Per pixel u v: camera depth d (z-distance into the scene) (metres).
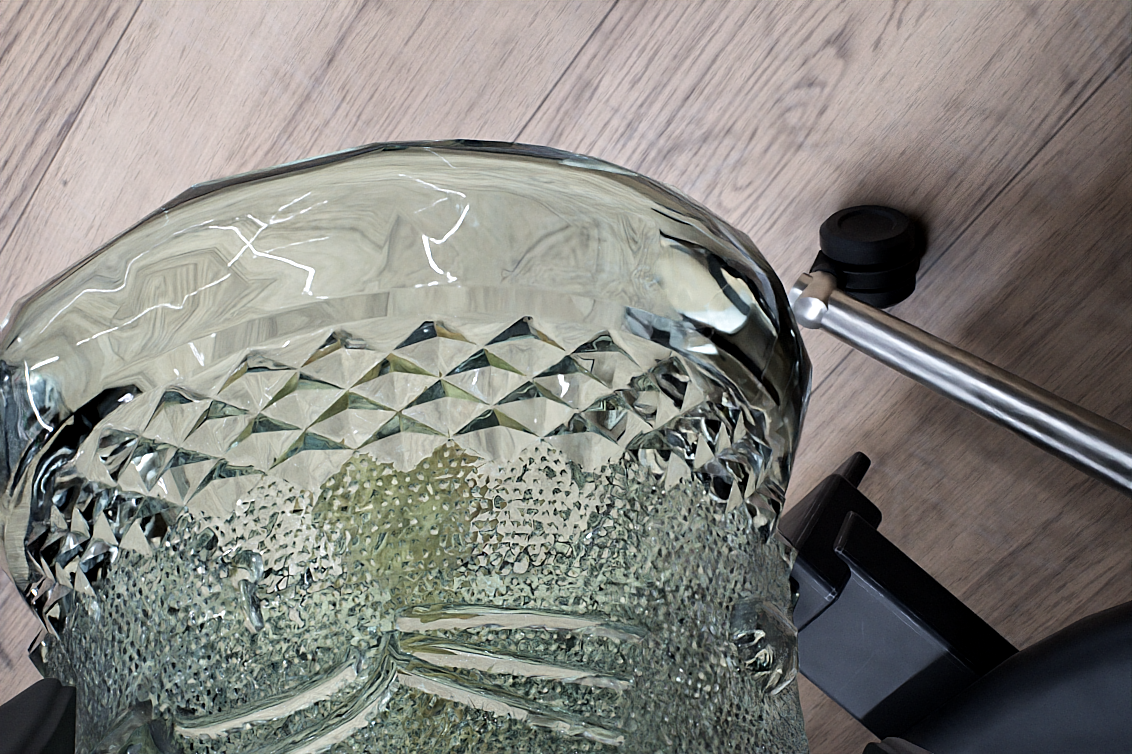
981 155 1.314
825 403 1.434
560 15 1.360
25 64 1.513
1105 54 1.259
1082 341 1.352
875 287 1.316
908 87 1.308
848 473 0.975
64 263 1.588
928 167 1.329
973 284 1.357
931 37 1.288
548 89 1.388
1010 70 1.282
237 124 1.479
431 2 1.386
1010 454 1.408
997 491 1.424
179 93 1.483
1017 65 1.279
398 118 1.435
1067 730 0.867
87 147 1.530
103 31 1.478
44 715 0.154
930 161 1.327
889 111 1.320
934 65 1.296
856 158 1.342
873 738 1.557
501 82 1.397
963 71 1.292
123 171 1.530
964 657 0.925
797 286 1.289
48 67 1.508
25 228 1.584
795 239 1.383
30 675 1.815
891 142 1.329
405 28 1.401
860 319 1.278
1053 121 1.289
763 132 1.354
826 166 1.351
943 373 1.263
